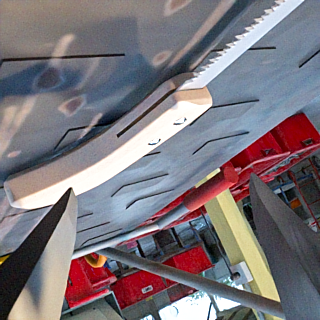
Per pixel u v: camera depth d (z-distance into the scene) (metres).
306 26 0.243
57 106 0.204
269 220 0.167
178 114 0.215
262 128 0.412
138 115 0.223
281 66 0.283
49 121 0.214
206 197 0.568
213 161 0.451
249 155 3.259
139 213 0.536
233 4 0.189
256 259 2.024
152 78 0.219
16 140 0.217
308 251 0.146
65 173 0.243
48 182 0.242
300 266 0.142
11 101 0.183
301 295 0.147
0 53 0.152
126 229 0.603
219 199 2.059
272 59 0.265
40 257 0.155
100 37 0.169
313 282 0.135
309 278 0.136
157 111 0.216
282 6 0.179
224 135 0.377
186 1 0.168
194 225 8.683
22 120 0.201
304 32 0.249
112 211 0.460
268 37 0.234
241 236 2.035
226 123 0.347
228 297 0.488
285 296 0.165
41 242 0.162
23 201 0.241
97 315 1.115
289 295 0.160
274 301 0.451
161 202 0.533
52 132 0.226
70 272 1.436
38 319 0.155
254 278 1.975
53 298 0.169
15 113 0.193
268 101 0.341
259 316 1.965
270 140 3.495
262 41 0.236
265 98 0.331
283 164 4.140
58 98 0.197
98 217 0.457
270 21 0.186
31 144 0.229
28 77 0.170
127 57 0.191
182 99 0.210
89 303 1.163
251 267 1.990
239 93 0.296
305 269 0.140
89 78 0.190
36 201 0.244
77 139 0.245
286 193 9.761
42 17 0.144
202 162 0.433
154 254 10.813
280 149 3.506
